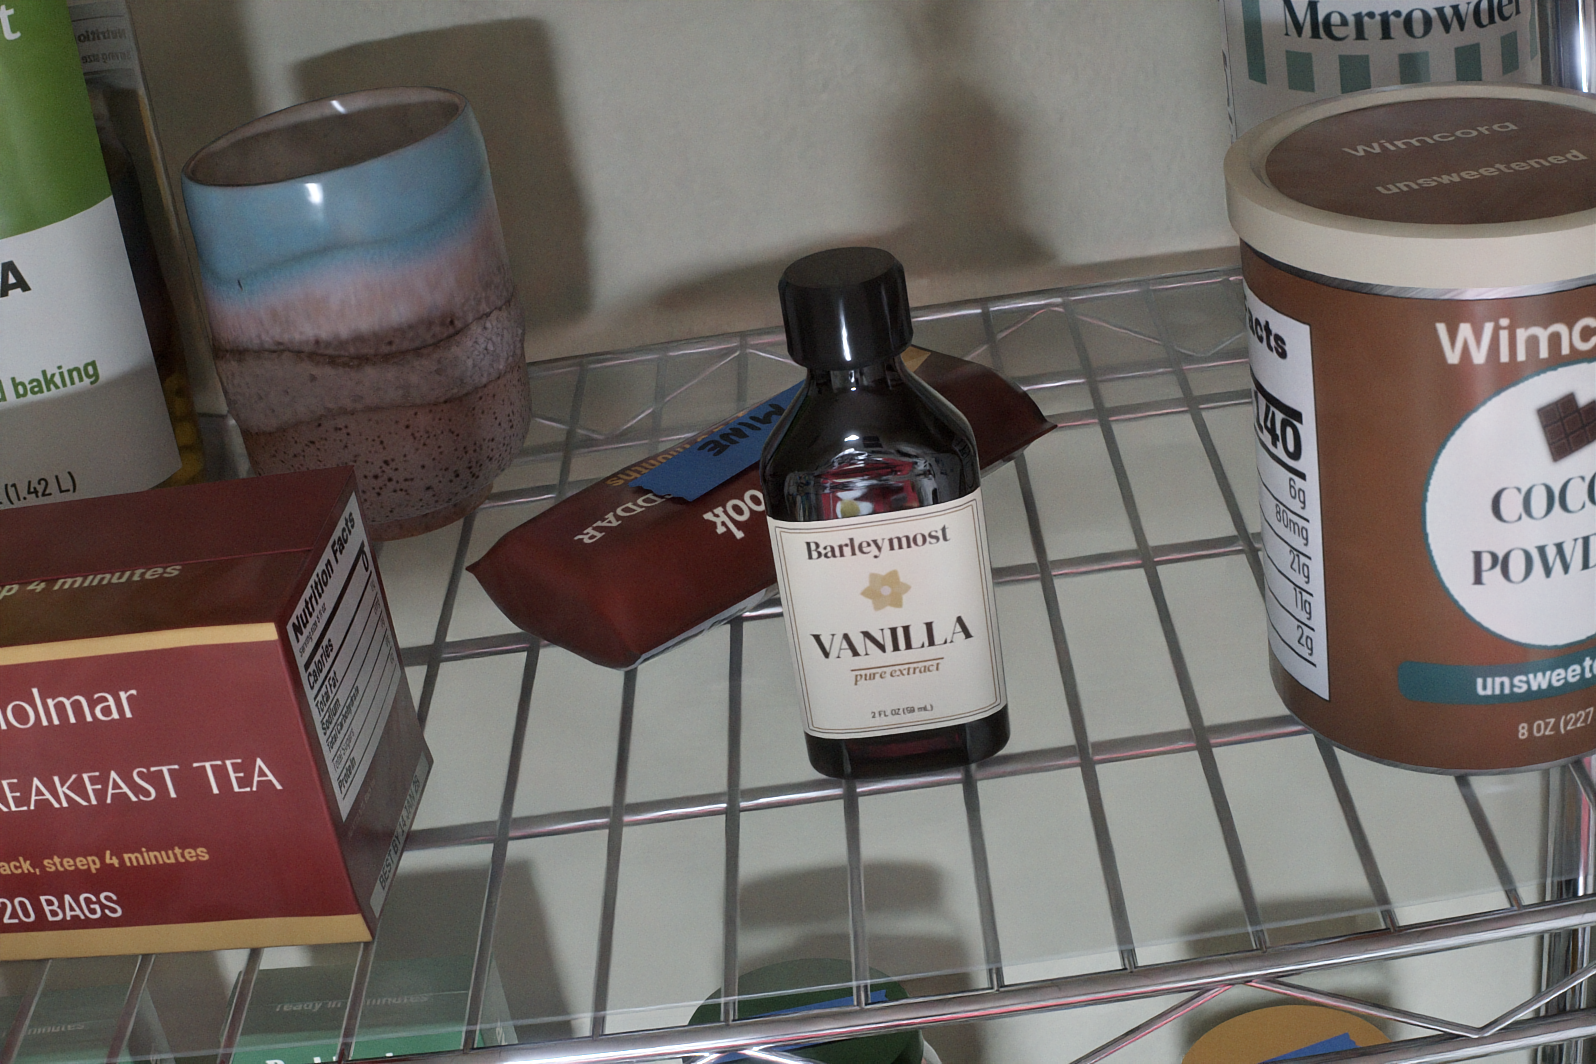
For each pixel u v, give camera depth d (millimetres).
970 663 466
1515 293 397
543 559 528
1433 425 412
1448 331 403
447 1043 726
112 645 426
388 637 488
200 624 423
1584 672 433
